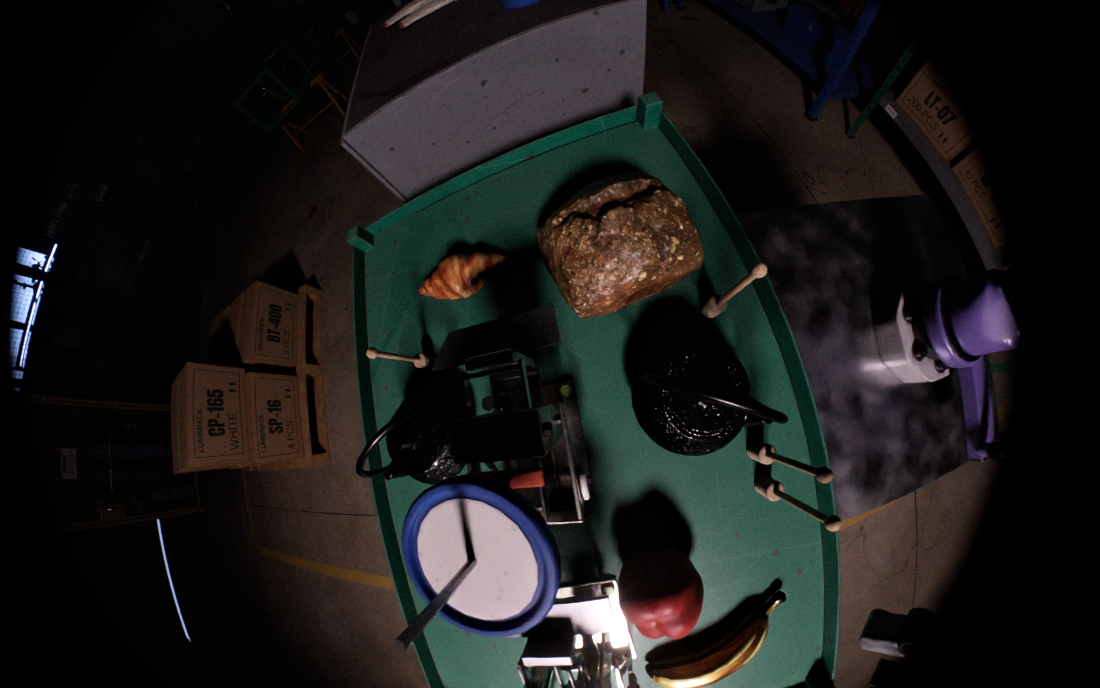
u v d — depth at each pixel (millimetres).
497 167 377
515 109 395
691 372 204
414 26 399
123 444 1537
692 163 282
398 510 336
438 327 366
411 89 323
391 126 370
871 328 240
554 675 202
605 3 245
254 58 4621
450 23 349
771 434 220
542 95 377
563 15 261
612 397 280
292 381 1360
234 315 1307
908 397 202
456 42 319
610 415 277
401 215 422
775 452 197
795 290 289
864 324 245
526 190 362
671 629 156
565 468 277
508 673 245
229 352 1256
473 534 114
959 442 147
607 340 292
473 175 381
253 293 1247
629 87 376
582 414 287
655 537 238
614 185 228
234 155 3509
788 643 155
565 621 159
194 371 885
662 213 219
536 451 164
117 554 1973
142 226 2564
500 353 192
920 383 196
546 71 337
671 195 228
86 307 1903
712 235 273
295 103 1745
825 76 701
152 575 2424
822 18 580
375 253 438
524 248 346
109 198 1390
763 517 206
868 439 220
